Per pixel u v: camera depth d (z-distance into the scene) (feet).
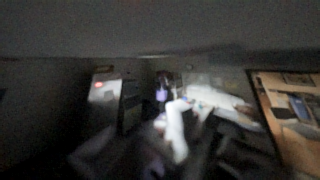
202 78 8.513
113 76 7.666
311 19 0.989
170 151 3.696
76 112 7.028
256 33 1.496
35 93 6.063
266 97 13.737
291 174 3.245
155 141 4.167
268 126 5.494
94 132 5.902
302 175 4.549
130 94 8.802
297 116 8.566
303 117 7.911
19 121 5.415
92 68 8.754
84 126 5.635
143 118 9.008
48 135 6.021
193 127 4.985
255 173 3.701
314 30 1.392
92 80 6.519
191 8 0.733
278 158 5.020
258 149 4.604
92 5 0.670
